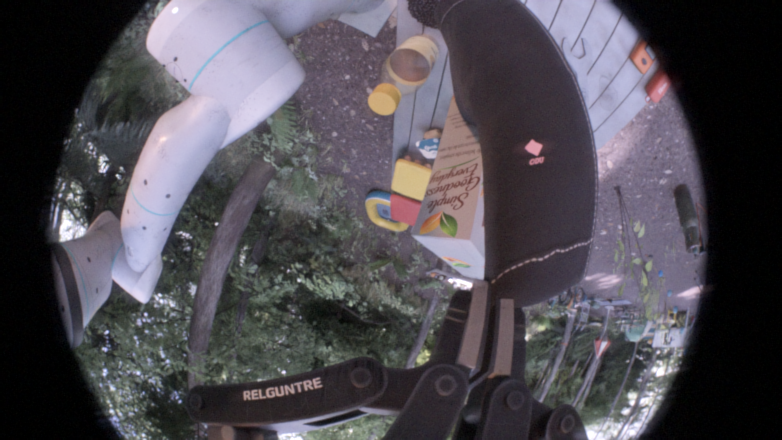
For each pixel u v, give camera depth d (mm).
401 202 731
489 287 58
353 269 5055
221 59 75
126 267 105
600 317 4418
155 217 126
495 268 62
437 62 237
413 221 874
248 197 1757
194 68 64
